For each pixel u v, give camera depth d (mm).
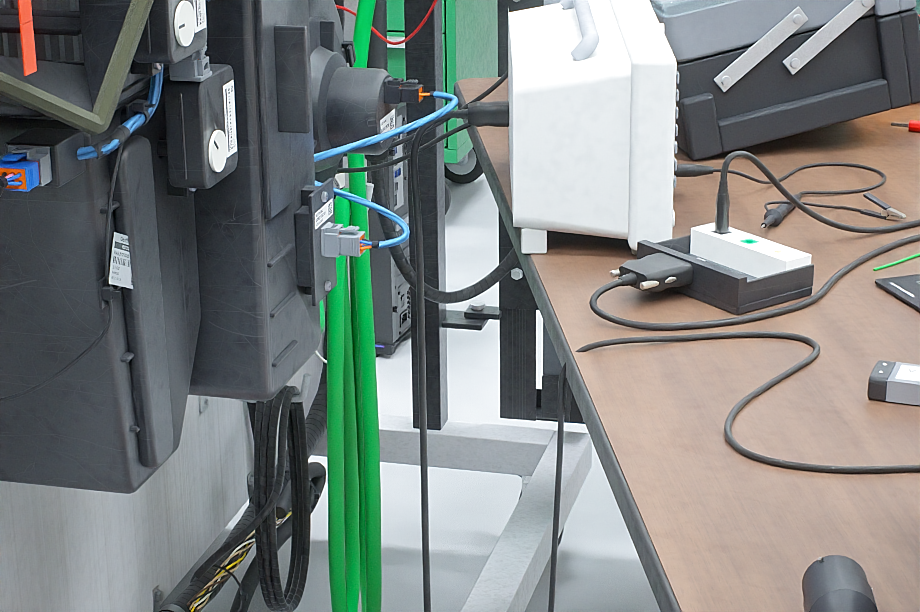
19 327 1312
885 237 1531
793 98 1763
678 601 964
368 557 2033
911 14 1745
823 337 1318
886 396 1205
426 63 2435
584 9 1568
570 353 1297
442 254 2538
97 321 1293
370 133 1667
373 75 1673
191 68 1309
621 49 1489
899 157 1760
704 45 1730
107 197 1276
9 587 1673
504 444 2569
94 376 1314
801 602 961
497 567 2219
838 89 1765
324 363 2480
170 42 1231
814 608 907
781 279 1377
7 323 1313
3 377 1334
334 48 1698
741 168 1731
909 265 1464
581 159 1465
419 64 2437
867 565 998
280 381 1491
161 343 1352
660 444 1149
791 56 1742
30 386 1332
